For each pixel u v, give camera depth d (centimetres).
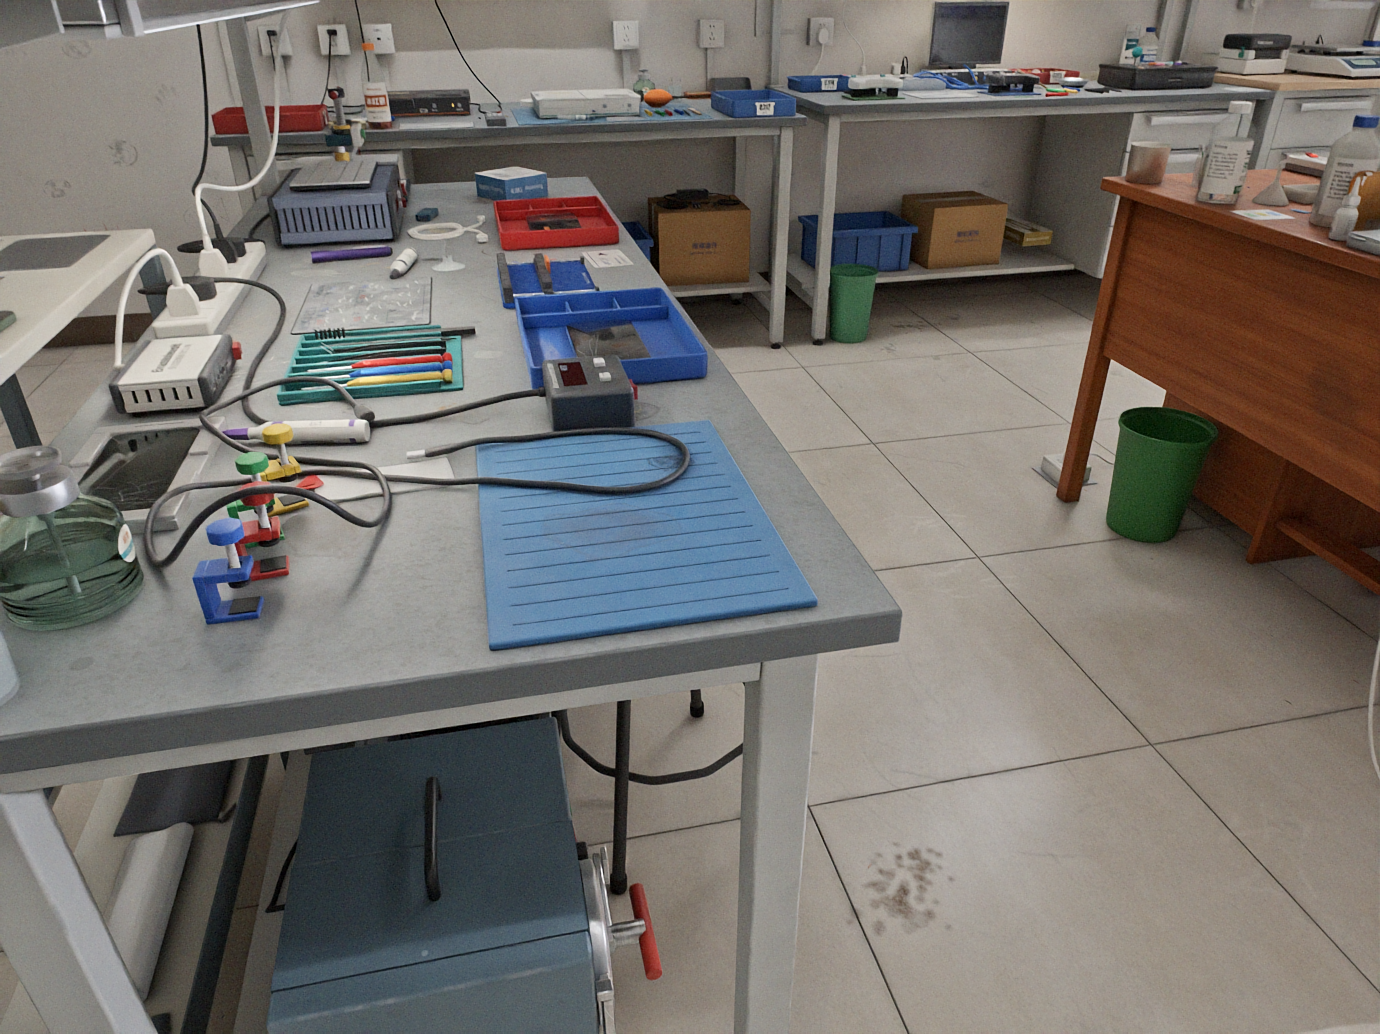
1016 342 331.4
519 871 86.8
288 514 68.5
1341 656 177.9
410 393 88.0
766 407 282.2
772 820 68.8
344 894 84.7
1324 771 152.3
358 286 118.7
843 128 355.2
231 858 115.4
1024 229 355.0
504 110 303.3
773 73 335.7
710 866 136.5
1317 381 157.3
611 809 145.9
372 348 95.5
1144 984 120.2
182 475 71.4
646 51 327.5
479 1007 78.7
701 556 62.2
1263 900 131.1
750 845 71.0
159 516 66.0
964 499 232.0
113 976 64.8
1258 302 167.4
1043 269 352.1
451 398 87.3
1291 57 349.3
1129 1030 115.0
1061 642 182.0
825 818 144.2
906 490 236.2
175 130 307.9
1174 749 156.8
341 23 303.8
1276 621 187.7
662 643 55.1
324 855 88.5
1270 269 164.1
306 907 83.6
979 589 197.9
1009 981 120.7
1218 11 365.2
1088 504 229.5
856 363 314.0
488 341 101.0
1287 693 168.8
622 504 68.4
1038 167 369.6
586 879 89.3
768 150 353.0
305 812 93.1
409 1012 77.0
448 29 307.2
